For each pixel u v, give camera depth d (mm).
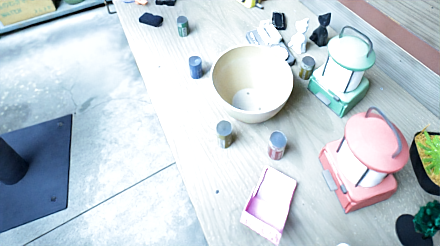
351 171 515
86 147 1423
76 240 1145
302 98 733
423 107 714
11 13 1911
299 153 630
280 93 687
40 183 1290
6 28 1934
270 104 702
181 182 1304
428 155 583
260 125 679
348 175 527
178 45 872
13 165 1244
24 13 1955
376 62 820
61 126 1493
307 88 752
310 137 657
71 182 1304
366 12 792
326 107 714
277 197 559
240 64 738
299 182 586
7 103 1608
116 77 1741
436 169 549
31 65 1812
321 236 519
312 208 552
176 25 939
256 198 543
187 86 761
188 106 716
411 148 611
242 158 622
